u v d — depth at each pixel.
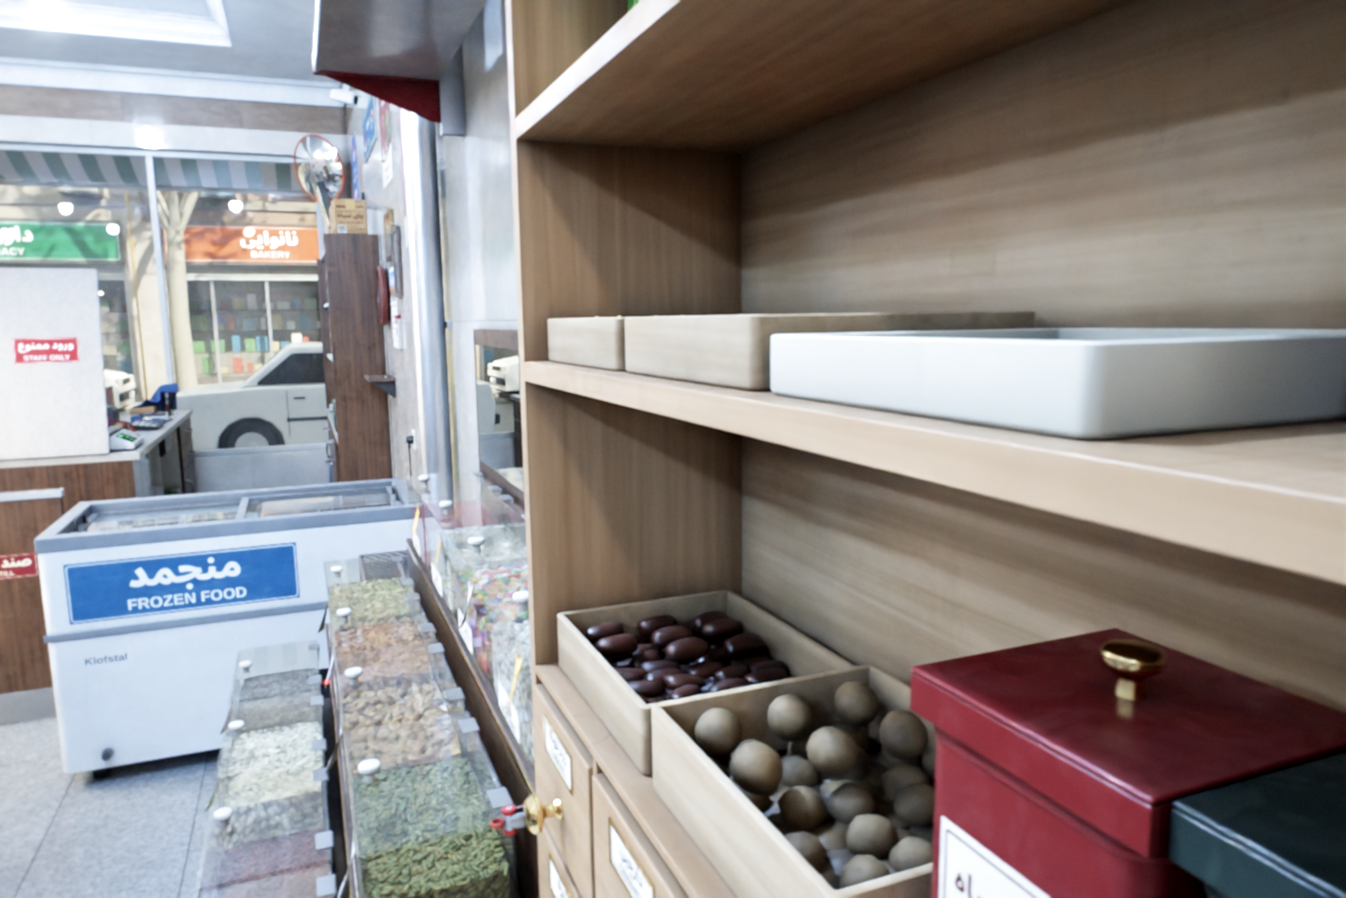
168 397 6.410
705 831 0.565
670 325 0.561
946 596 0.657
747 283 0.912
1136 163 0.486
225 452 6.752
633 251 0.876
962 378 0.317
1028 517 0.576
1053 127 0.536
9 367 4.136
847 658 0.786
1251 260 0.431
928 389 0.334
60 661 2.903
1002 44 0.552
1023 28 0.522
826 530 0.804
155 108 6.242
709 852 0.561
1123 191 0.494
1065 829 0.330
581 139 0.823
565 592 0.896
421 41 1.963
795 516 0.853
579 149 0.843
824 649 0.774
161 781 3.033
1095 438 0.271
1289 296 0.416
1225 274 0.443
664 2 0.486
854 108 0.716
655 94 0.662
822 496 0.806
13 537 3.422
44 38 5.500
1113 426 0.271
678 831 0.600
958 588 0.644
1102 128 0.504
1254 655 0.443
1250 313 0.433
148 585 2.970
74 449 4.215
